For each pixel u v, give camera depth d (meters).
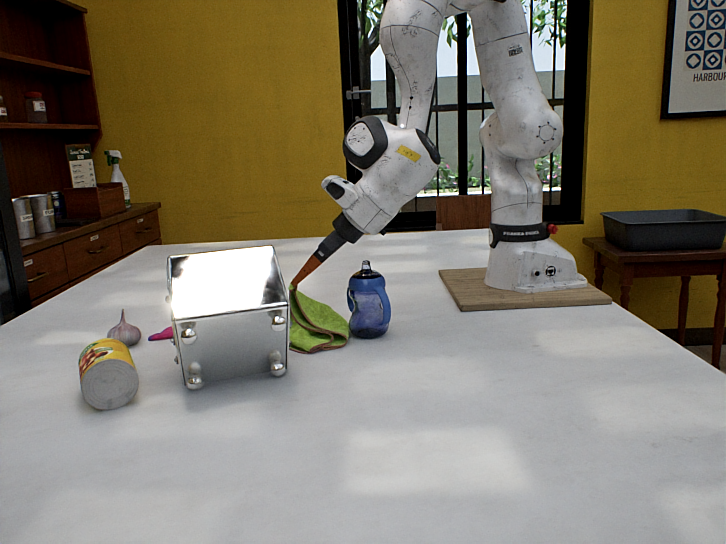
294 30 2.711
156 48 2.752
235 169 2.875
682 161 2.788
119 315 1.245
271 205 2.911
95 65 2.781
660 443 0.651
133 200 2.931
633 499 0.558
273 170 2.869
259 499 0.587
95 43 2.757
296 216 2.920
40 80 2.589
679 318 2.857
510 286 1.230
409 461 0.641
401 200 0.942
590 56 2.702
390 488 0.595
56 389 0.880
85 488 0.622
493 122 1.222
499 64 1.135
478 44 1.154
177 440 0.712
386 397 0.798
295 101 2.787
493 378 0.841
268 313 0.816
